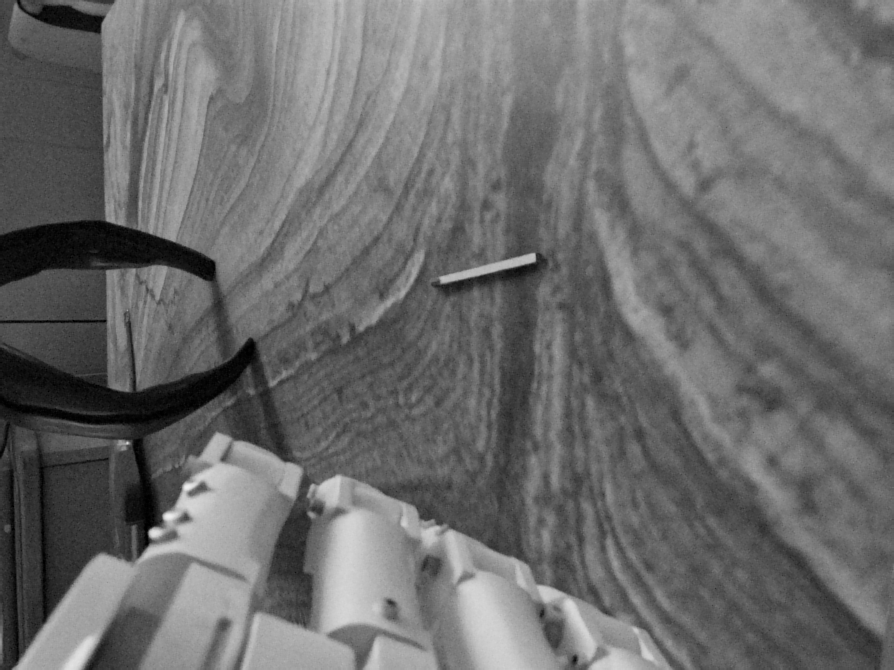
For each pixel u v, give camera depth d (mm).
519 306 180
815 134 115
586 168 159
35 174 1224
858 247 110
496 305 188
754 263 125
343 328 268
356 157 254
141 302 604
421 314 220
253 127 347
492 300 189
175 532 68
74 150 1255
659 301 143
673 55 138
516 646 81
